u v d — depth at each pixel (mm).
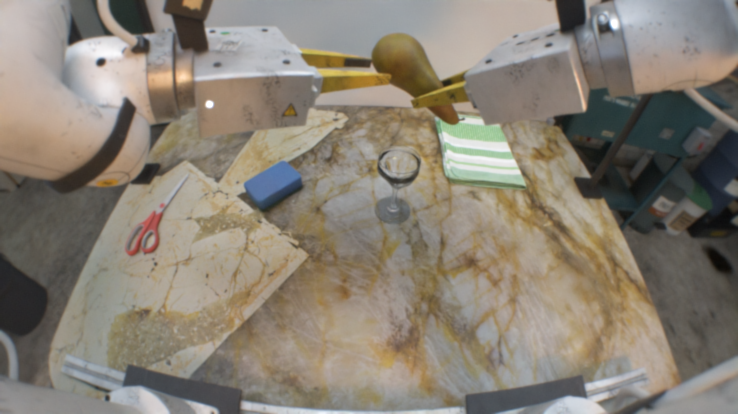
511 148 669
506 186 582
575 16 171
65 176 137
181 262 452
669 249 1317
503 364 366
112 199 1448
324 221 518
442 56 642
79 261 1169
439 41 613
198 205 532
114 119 151
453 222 524
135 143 174
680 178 1102
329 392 344
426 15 566
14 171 108
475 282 450
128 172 182
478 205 551
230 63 191
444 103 288
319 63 290
